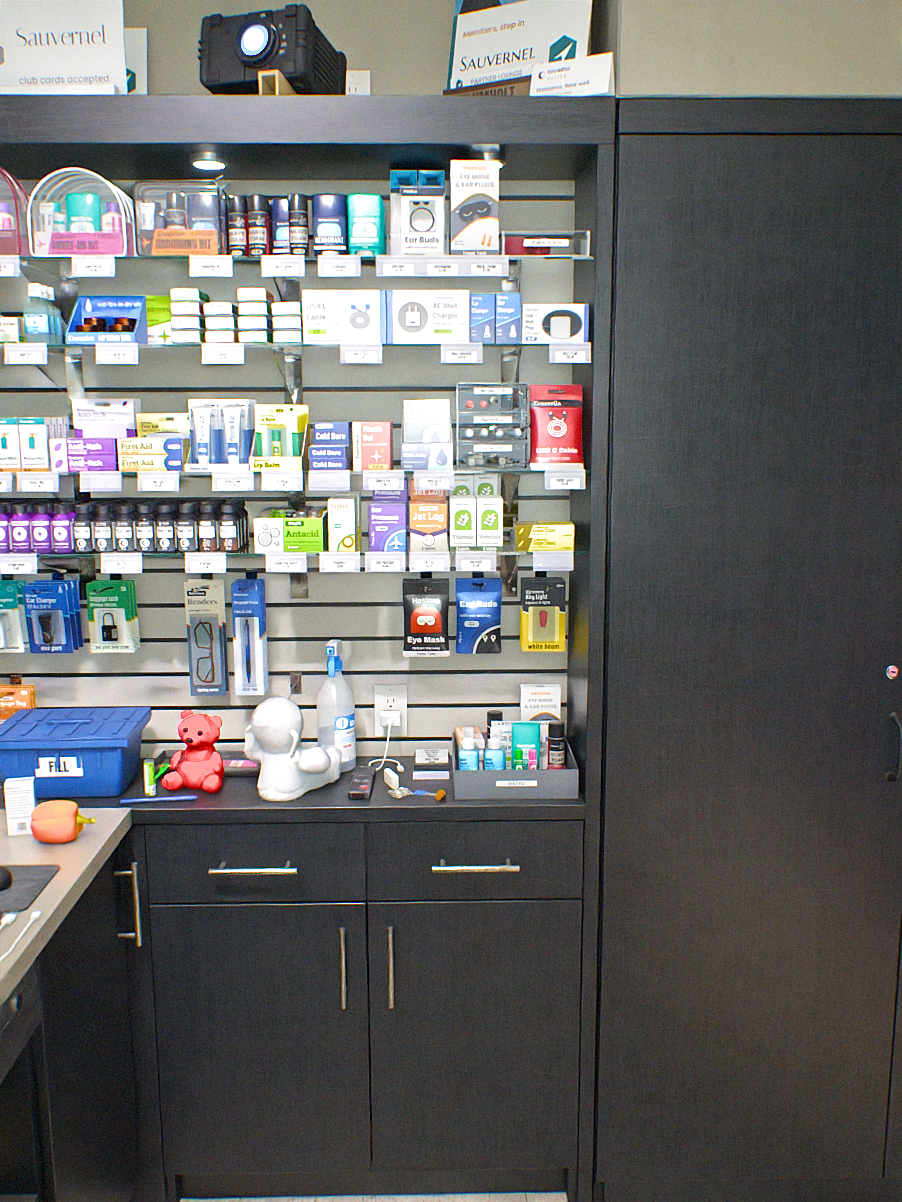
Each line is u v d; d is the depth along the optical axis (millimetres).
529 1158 2268
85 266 1938
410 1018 2206
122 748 2149
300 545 2058
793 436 2011
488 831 2138
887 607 2073
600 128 1909
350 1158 2259
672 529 2038
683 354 1981
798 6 1875
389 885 2154
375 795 2180
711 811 2138
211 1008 2193
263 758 2161
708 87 1895
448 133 1905
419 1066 2225
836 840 2154
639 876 2159
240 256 1945
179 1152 2248
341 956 2131
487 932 2176
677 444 2010
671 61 1886
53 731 2162
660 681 2089
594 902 2167
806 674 2093
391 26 2183
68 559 2218
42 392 2284
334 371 2276
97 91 2005
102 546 2048
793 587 2062
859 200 1940
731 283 1961
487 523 2056
